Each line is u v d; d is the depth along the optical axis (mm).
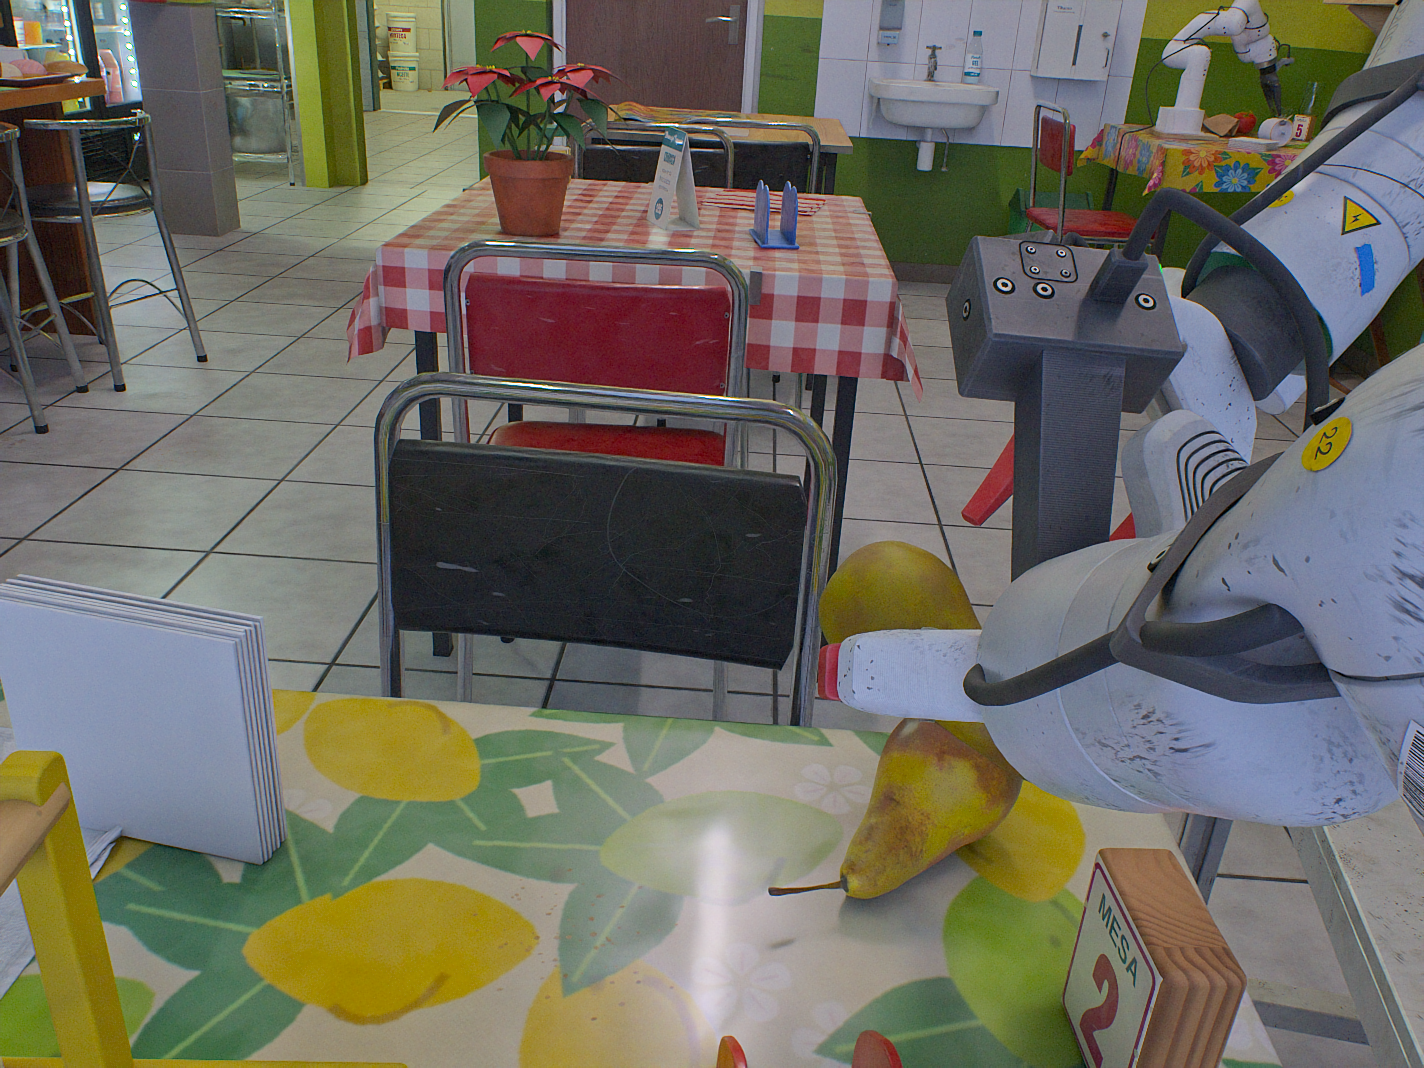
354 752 627
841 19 4743
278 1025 463
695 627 971
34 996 469
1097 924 456
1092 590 283
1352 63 4404
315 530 2574
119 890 525
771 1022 478
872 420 3452
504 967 497
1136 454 343
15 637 517
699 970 501
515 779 613
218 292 4368
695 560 953
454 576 978
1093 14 4582
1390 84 487
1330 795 235
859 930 528
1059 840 593
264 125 6477
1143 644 218
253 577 2362
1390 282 485
